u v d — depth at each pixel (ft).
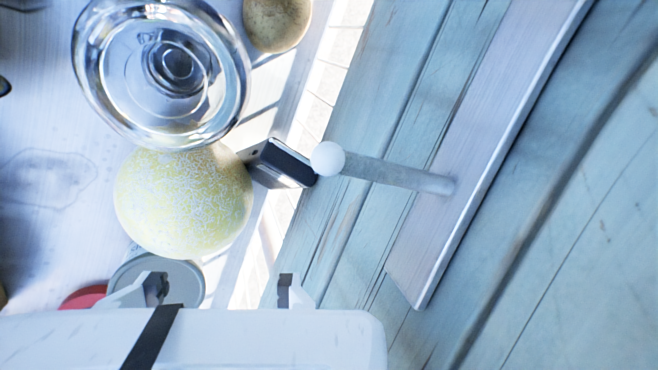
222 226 1.267
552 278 0.515
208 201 1.203
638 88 0.485
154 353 0.547
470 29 0.803
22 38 1.284
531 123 0.608
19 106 1.345
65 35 1.303
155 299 0.799
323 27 1.531
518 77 0.615
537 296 0.527
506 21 0.671
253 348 0.603
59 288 1.623
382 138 1.019
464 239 0.675
